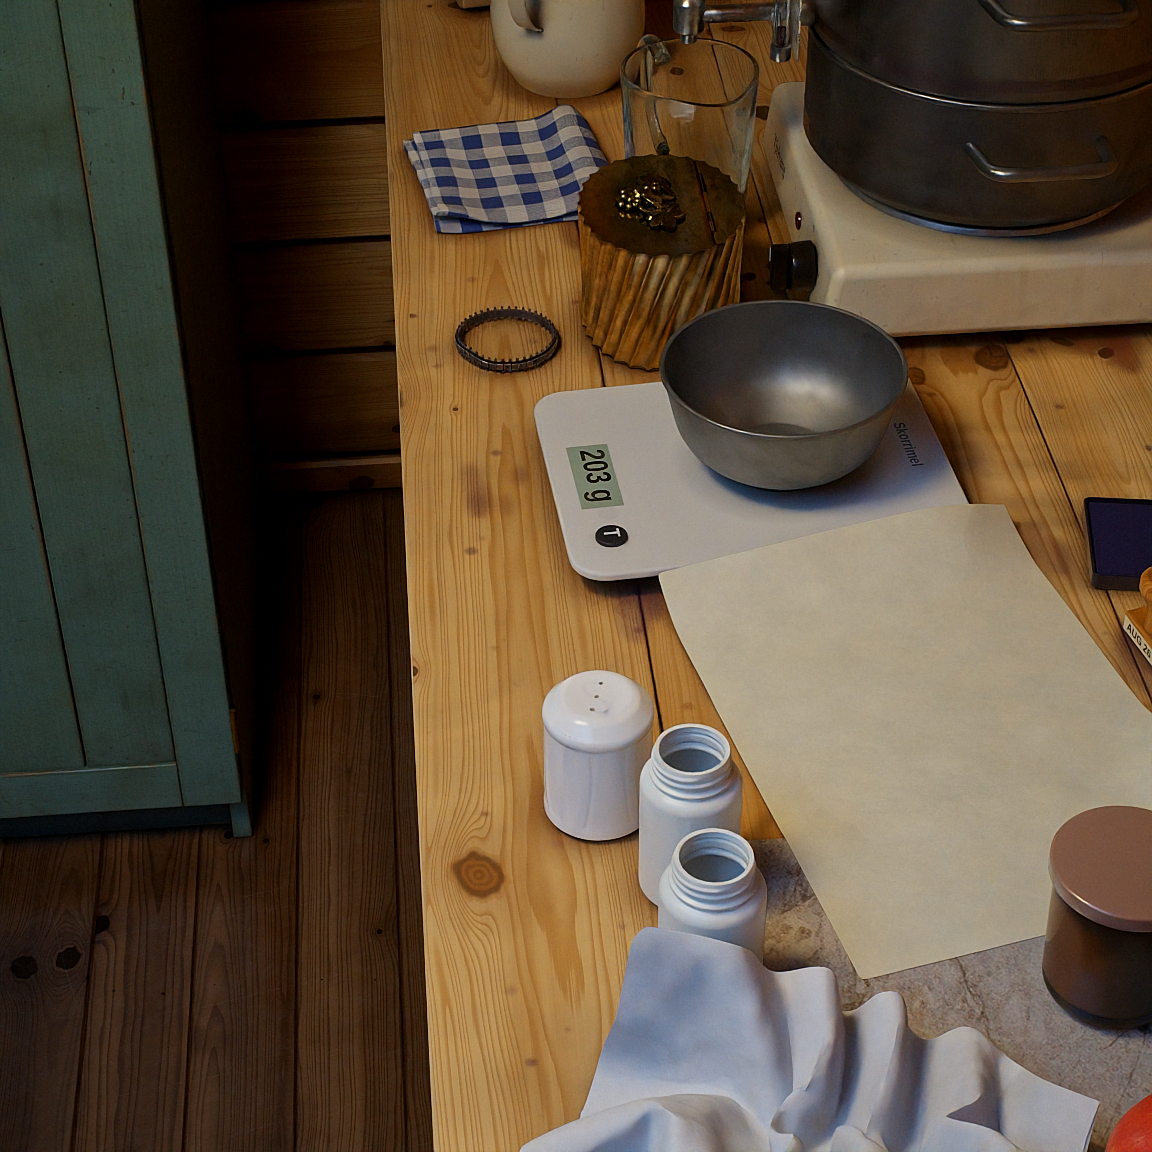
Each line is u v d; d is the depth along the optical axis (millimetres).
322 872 2260
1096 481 1389
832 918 1120
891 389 1353
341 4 2373
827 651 1270
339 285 2572
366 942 2190
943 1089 1018
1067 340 1506
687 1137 963
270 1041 2100
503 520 1366
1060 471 1398
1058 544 1343
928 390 1465
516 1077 1050
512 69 1763
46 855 2281
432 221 1631
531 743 1219
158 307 1898
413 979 2154
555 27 1716
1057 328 1517
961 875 1140
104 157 1811
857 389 1385
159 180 1838
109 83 1774
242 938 2195
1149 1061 1052
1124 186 1459
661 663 1267
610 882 1142
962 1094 1001
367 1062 2080
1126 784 1186
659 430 1400
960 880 1138
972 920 1118
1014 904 1125
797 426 1394
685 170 1508
